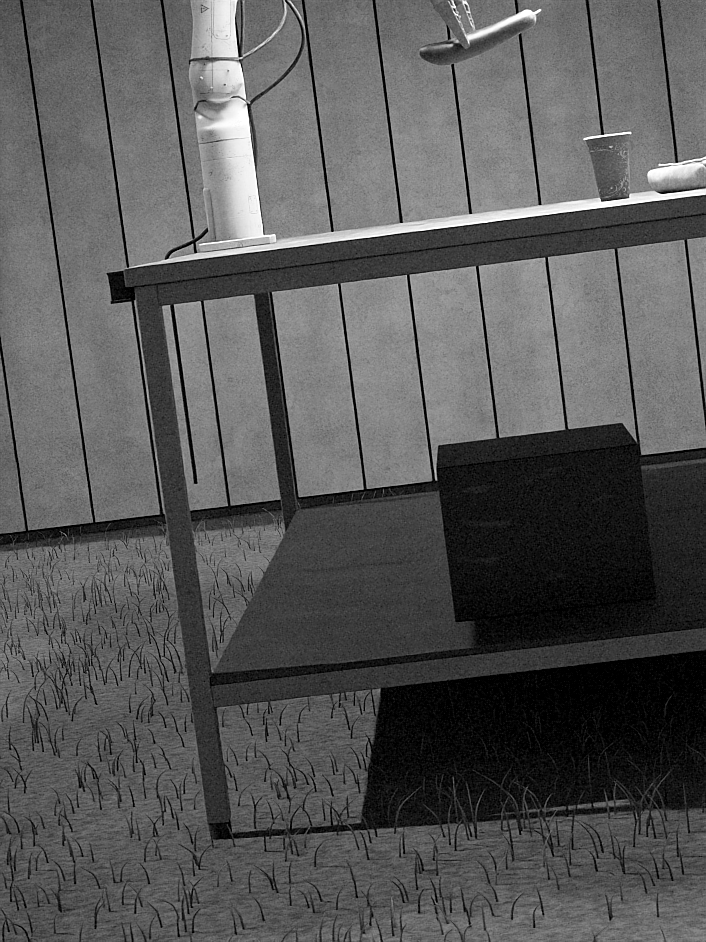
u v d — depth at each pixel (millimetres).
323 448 7216
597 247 3327
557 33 7057
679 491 4752
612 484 3576
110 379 7218
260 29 7089
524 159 7100
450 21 4229
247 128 4255
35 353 7218
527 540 3591
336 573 4251
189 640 3412
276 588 4167
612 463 3573
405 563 4265
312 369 7191
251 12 7084
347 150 7117
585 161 7094
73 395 7227
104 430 7235
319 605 3926
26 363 7222
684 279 7121
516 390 7175
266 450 7223
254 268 3341
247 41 7094
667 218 3310
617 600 3595
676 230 3320
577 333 7150
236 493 7240
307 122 7113
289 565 4424
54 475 7256
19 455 7253
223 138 4227
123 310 7194
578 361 7159
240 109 4284
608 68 7063
